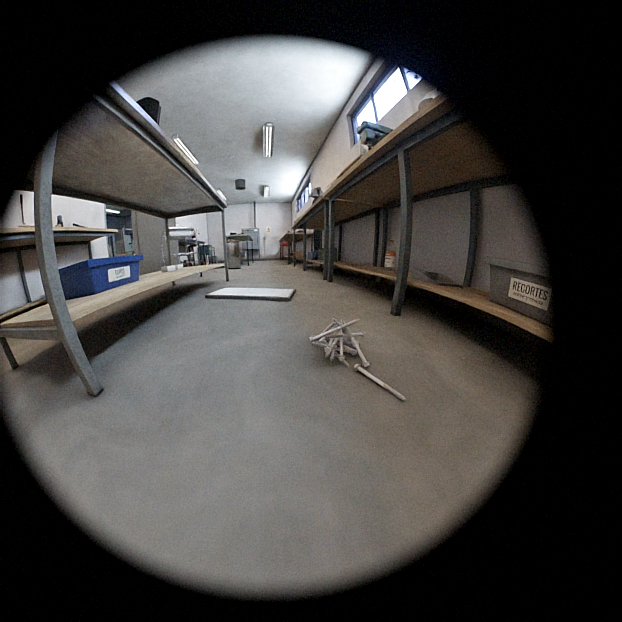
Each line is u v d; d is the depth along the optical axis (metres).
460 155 0.345
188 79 0.908
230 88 1.208
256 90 1.291
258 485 0.176
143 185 0.784
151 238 3.171
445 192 0.697
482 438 0.147
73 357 0.246
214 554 0.086
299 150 3.046
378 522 0.107
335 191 1.259
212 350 0.516
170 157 0.550
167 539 0.091
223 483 0.176
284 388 0.361
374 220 1.739
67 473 0.114
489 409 0.190
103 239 2.152
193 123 1.849
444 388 0.290
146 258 3.317
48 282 0.184
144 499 0.131
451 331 0.557
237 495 0.161
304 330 0.637
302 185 4.978
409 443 0.200
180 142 2.245
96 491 0.113
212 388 0.361
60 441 0.157
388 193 1.098
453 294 0.459
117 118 0.217
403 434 0.219
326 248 1.712
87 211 1.676
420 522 0.086
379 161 0.638
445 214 0.806
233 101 1.483
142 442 0.216
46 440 0.142
